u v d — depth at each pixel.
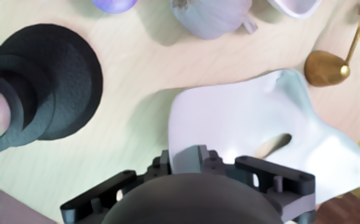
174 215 0.078
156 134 0.250
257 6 0.245
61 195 0.244
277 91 0.258
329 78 0.242
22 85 0.131
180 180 0.101
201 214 0.077
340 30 0.265
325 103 0.276
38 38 0.207
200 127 0.242
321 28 0.260
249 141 0.264
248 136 0.263
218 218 0.076
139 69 0.237
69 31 0.216
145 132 0.248
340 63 0.235
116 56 0.232
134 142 0.248
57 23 0.218
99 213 0.155
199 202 0.084
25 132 0.148
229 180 0.106
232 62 0.251
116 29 0.228
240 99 0.253
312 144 0.267
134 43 0.233
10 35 0.209
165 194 0.092
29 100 0.133
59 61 0.209
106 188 0.169
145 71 0.238
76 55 0.214
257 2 0.245
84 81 0.219
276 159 0.274
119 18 0.227
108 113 0.239
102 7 0.200
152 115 0.246
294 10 0.238
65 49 0.211
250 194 0.100
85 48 0.219
